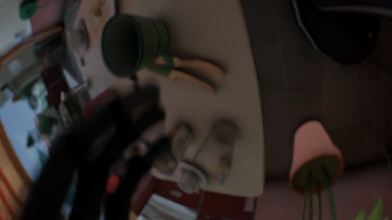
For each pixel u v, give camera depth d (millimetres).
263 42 754
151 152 83
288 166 1084
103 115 57
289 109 860
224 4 178
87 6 290
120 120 66
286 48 688
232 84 242
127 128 77
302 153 629
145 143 524
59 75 3590
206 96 282
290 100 827
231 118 278
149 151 84
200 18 208
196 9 202
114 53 205
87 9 297
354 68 417
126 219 55
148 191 2029
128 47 237
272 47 737
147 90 70
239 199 1371
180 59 254
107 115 59
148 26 175
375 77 287
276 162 1139
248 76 219
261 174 312
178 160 296
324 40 375
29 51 1541
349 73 460
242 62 213
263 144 270
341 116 605
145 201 1875
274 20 646
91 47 409
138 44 263
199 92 285
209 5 189
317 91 676
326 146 503
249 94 234
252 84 222
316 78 646
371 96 355
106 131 58
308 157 562
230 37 202
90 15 310
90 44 404
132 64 228
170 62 226
